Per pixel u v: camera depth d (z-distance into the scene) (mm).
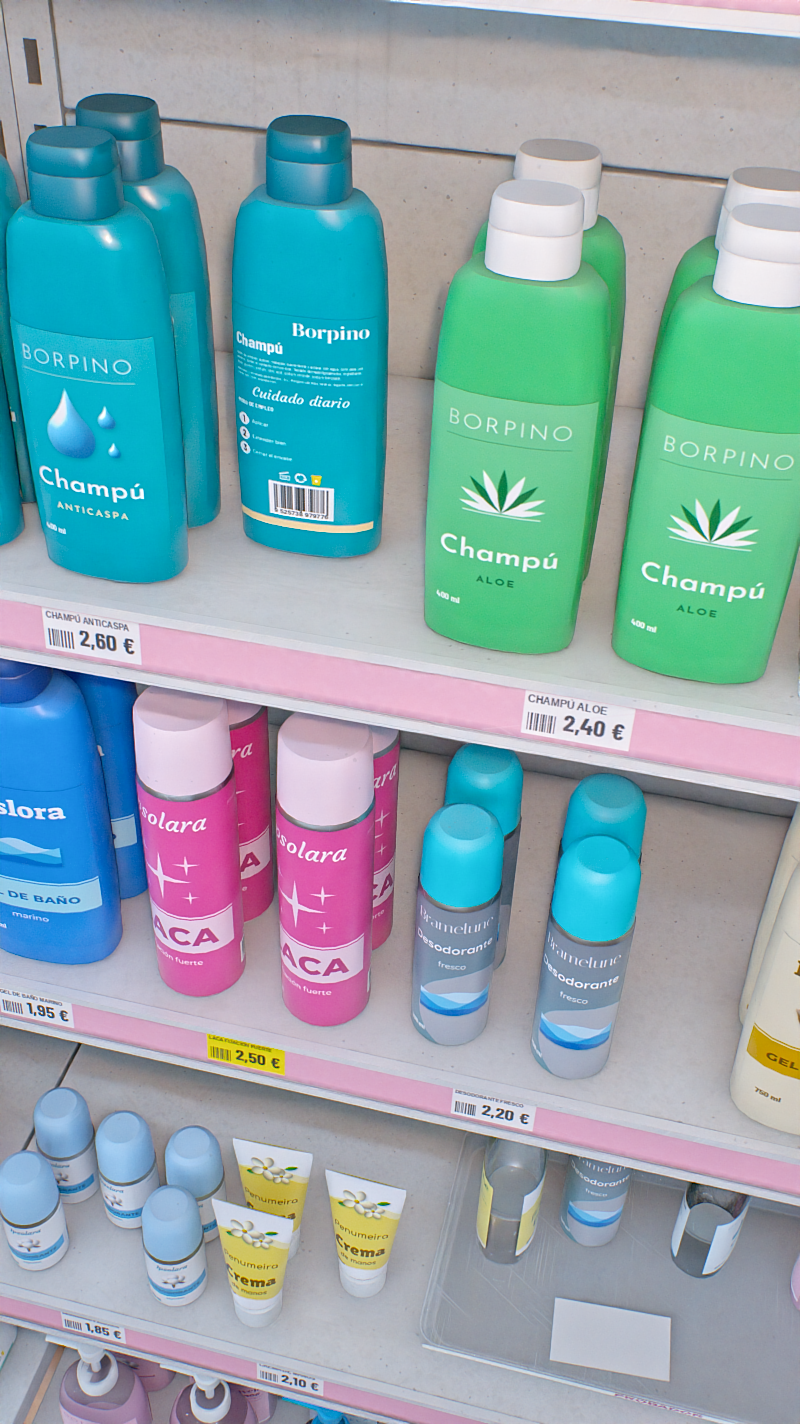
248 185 860
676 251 822
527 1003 911
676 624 639
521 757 1090
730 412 571
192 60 822
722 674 651
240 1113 1212
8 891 882
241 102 830
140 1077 1238
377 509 722
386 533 757
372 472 702
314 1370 1037
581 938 784
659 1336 1061
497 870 797
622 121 785
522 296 561
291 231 626
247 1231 1002
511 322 568
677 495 601
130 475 665
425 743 1105
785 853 808
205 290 678
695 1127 839
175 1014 894
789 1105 819
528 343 571
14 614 712
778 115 764
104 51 831
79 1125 1085
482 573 645
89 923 896
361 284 639
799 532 608
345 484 702
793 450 576
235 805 831
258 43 807
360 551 730
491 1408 1020
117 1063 1249
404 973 928
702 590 624
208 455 727
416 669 668
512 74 784
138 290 612
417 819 1046
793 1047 789
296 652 683
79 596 698
